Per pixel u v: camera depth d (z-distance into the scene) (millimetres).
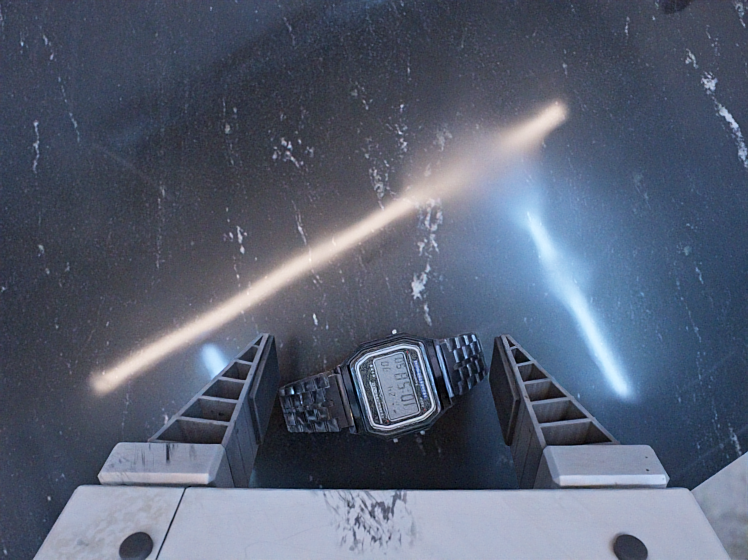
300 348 199
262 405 158
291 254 202
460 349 170
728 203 210
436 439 199
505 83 210
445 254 204
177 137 204
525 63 211
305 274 202
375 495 104
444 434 199
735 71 215
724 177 211
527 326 203
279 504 102
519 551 94
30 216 199
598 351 204
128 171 202
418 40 210
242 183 203
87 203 200
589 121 210
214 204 202
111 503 102
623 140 210
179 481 114
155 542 94
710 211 210
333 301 201
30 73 203
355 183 205
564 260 206
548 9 213
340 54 209
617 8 215
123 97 204
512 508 102
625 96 212
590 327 204
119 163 202
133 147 203
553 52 212
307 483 196
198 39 207
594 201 208
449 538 96
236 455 136
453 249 204
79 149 202
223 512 100
